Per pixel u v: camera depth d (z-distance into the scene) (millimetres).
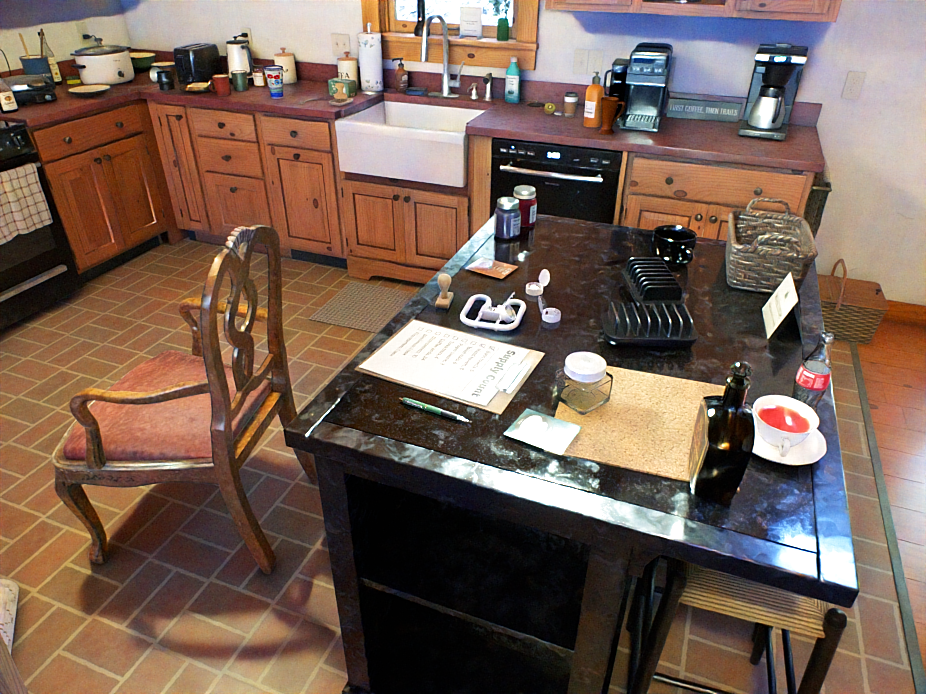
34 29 3654
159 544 2124
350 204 3506
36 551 2096
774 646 1836
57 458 1818
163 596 1959
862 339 3175
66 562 2061
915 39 2789
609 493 1035
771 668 1591
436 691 1590
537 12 3254
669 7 2789
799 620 1192
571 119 3148
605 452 1110
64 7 3787
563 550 1432
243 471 2412
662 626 1282
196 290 3613
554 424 1160
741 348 1399
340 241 3661
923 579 2031
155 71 3825
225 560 2072
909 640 1852
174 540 2138
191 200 3902
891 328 3321
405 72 3584
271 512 2244
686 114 3173
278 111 3357
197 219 3968
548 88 3417
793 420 1114
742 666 1786
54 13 3740
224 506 2265
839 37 2881
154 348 3112
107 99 3446
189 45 3766
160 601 1944
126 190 3697
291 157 3493
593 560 1083
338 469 1207
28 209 3083
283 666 1776
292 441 1167
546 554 1435
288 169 3538
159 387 2019
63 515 2225
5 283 3118
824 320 3185
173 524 2195
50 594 1962
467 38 3459
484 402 1221
